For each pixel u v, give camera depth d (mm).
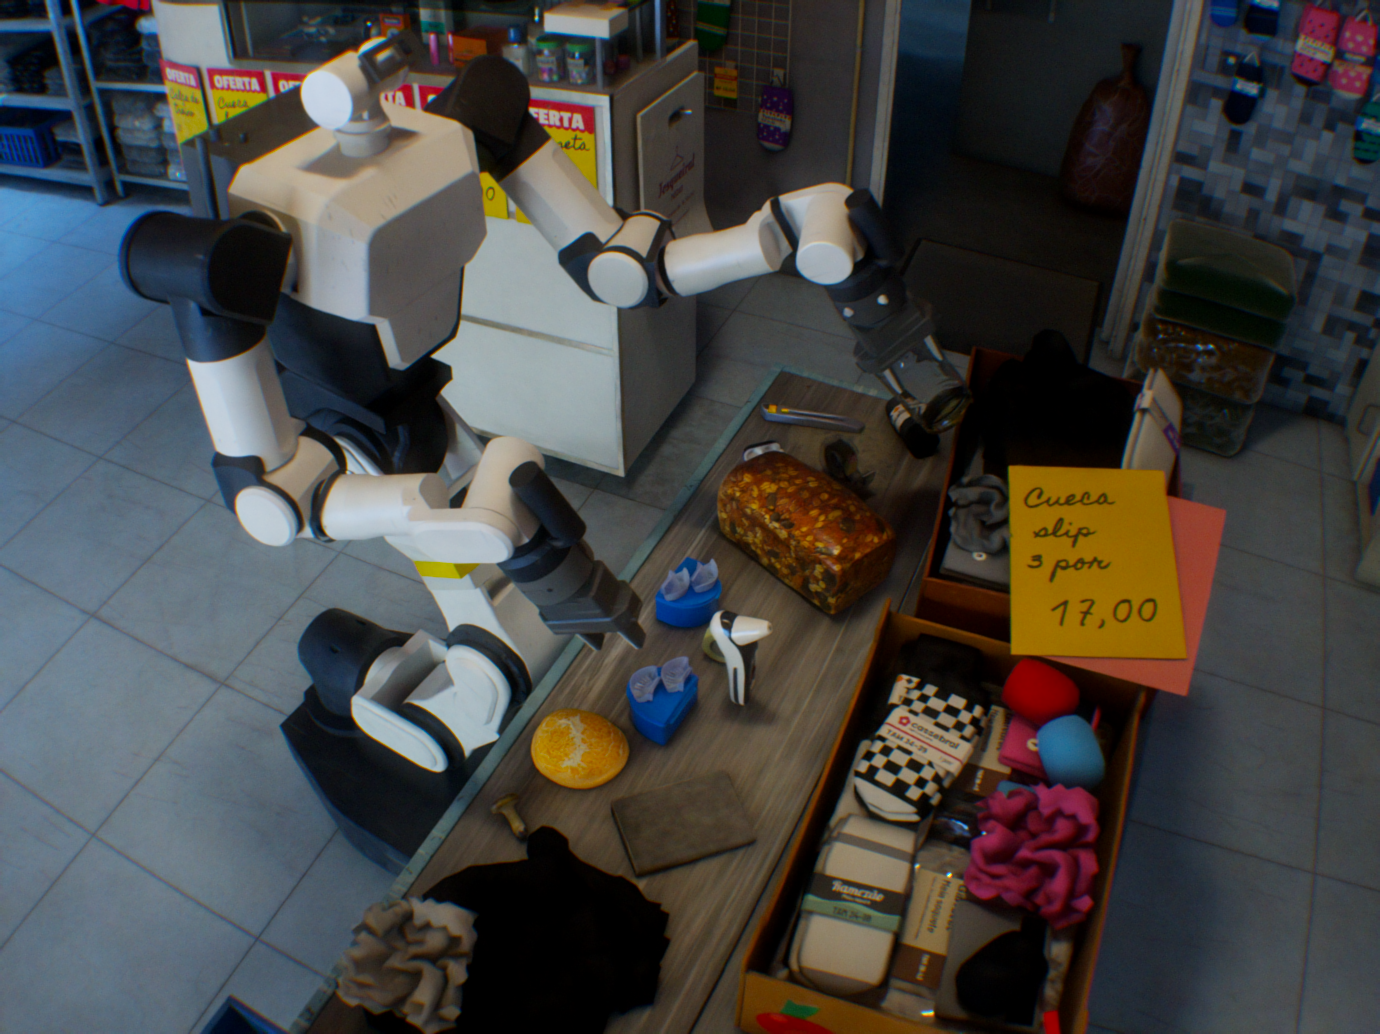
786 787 1292
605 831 1247
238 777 2050
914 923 1039
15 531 2580
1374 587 2418
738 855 1223
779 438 1785
